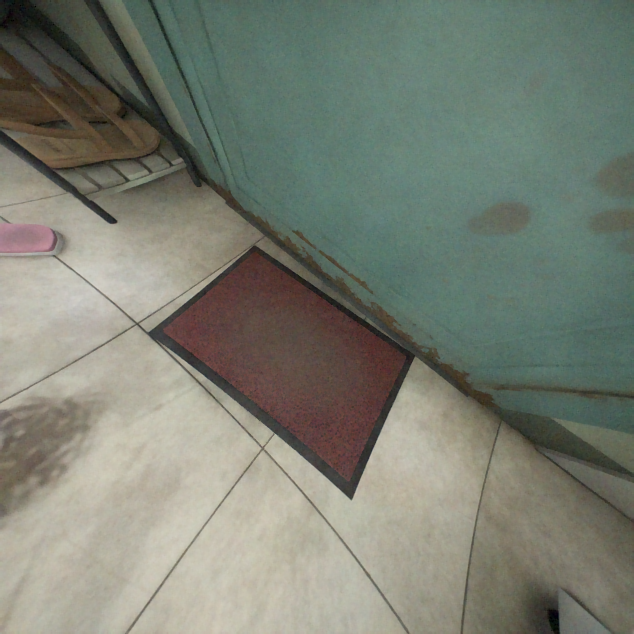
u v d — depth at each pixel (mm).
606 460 360
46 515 325
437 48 165
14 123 405
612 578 392
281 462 369
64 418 360
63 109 423
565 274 207
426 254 281
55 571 311
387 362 459
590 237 182
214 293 466
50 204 505
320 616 319
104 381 384
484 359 359
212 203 578
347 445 385
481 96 165
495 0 146
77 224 495
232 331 438
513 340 294
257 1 227
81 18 458
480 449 427
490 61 156
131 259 480
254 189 456
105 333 414
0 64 470
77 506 329
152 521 328
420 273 312
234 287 478
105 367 393
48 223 487
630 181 158
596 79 142
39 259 454
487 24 150
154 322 433
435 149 198
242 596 315
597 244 183
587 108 148
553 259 203
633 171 155
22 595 305
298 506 351
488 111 167
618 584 391
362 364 449
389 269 351
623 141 150
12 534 319
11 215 483
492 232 215
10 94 479
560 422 355
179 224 536
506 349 313
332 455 376
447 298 313
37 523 323
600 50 138
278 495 353
